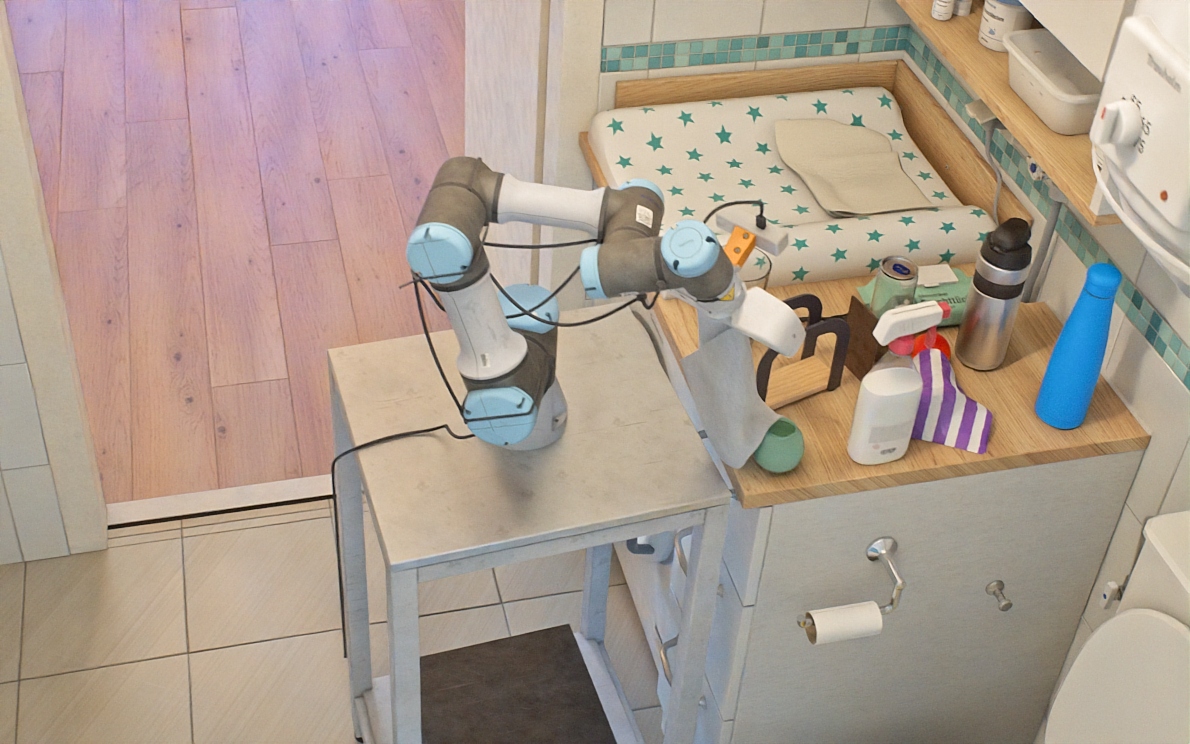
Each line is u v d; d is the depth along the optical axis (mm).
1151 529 1926
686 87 2671
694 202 2485
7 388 2719
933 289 2300
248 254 3827
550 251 2869
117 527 3075
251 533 3080
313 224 3948
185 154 4173
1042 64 2132
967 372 2221
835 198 2479
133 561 3002
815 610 2096
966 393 2183
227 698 2757
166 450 3254
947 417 2091
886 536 2120
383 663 2842
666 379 2167
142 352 3504
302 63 4613
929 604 2248
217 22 4783
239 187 4062
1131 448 2143
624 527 1962
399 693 2015
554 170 2756
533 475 1996
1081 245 2263
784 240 1786
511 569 3046
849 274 2382
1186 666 1846
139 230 3880
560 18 2576
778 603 2152
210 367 3476
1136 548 2208
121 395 3383
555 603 2983
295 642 2868
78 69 4500
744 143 2622
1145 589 1952
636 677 2852
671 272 1696
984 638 2341
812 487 2016
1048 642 2394
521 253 3175
